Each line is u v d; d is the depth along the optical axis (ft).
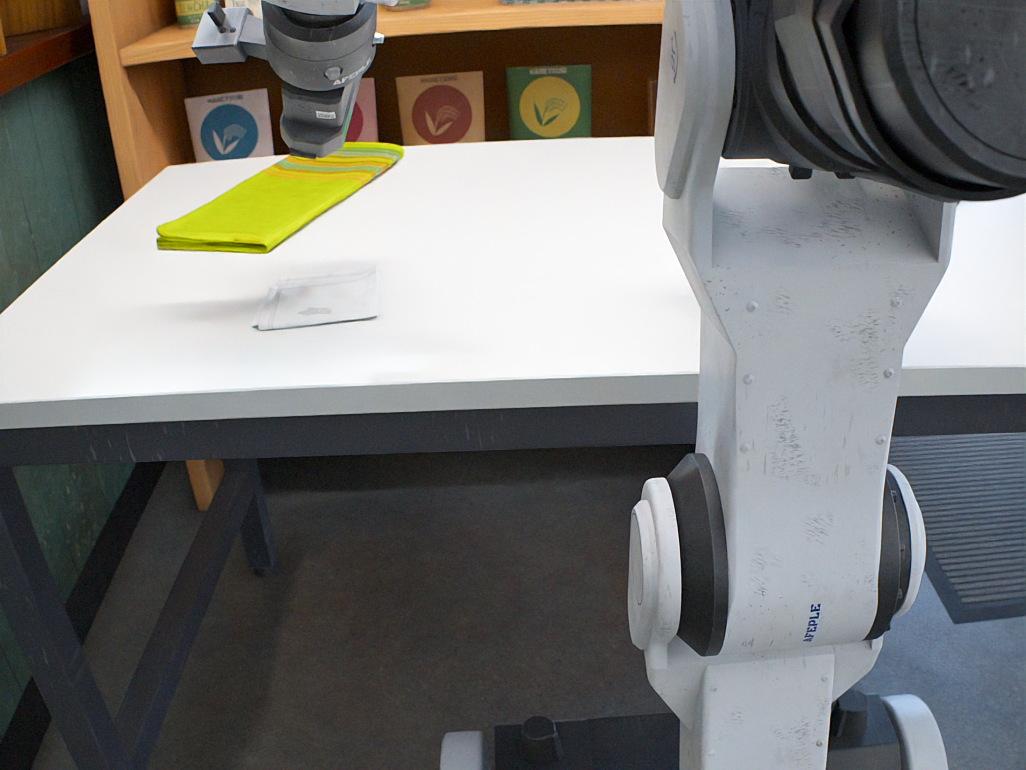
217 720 4.604
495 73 5.848
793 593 2.055
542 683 4.774
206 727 4.564
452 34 5.706
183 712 4.649
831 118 1.248
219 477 6.275
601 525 5.864
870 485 1.997
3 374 2.595
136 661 4.965
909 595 2.141
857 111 1.086
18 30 4.895
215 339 2.701
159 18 5.249
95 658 4.984
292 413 2.473
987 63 0.953
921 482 6.058
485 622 5.173
